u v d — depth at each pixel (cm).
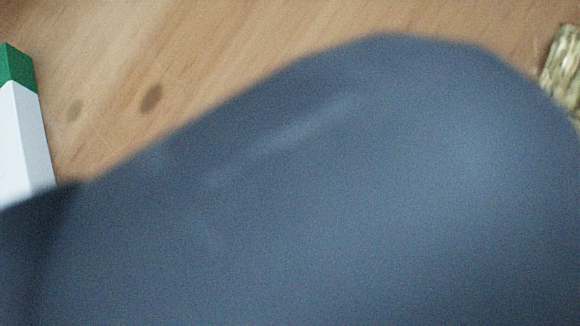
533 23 9.2
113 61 13.5
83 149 13.0
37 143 13.3
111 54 13.6
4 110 13.5
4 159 12.9
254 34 11.8
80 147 13.1
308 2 11.4
